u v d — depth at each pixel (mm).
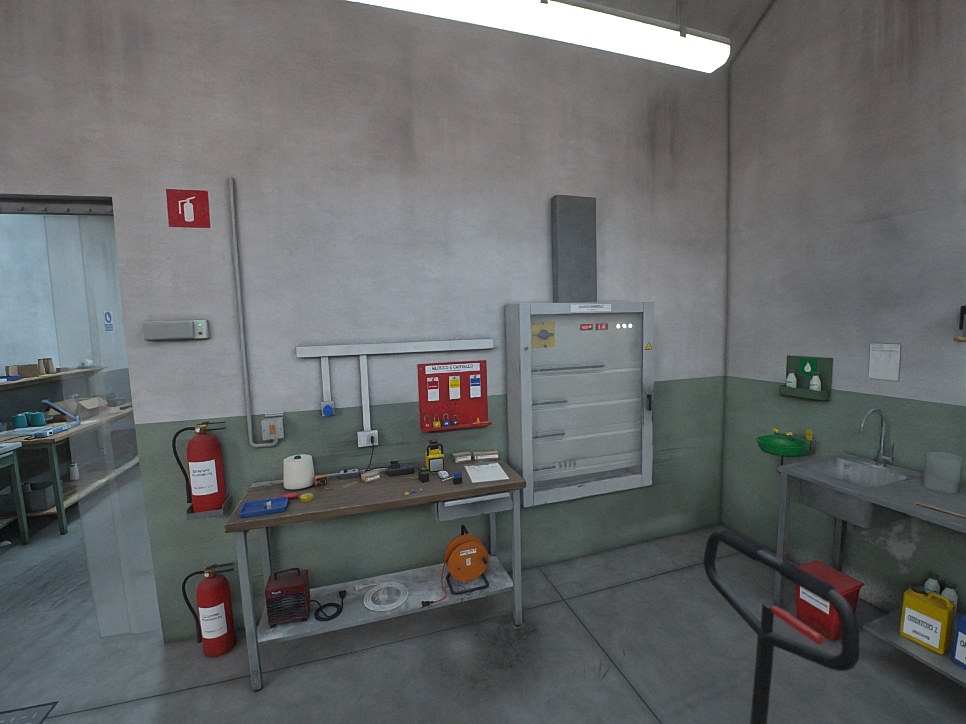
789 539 2905
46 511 3546
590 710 1829
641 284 3051
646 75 2924
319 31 2270
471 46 2532
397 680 2024
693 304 3213
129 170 2059
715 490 3446
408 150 2472
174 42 2068
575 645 2219
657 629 2311
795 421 2828
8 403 3874
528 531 2933
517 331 2547
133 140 2053
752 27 2897
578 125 2794
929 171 2056
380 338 2514
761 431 3082
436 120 2506
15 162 1911
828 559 2651
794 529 2867
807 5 2551
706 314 3261
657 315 3117
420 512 2680
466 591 2391
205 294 2212
